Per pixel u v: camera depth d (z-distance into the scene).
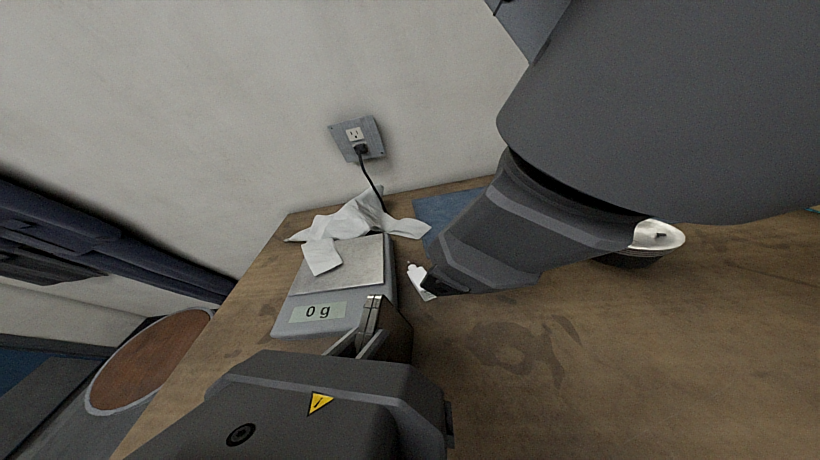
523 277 0.096
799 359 0.187
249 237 0.819
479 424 0.200
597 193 0.052
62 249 0.713
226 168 0.574
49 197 0.633
